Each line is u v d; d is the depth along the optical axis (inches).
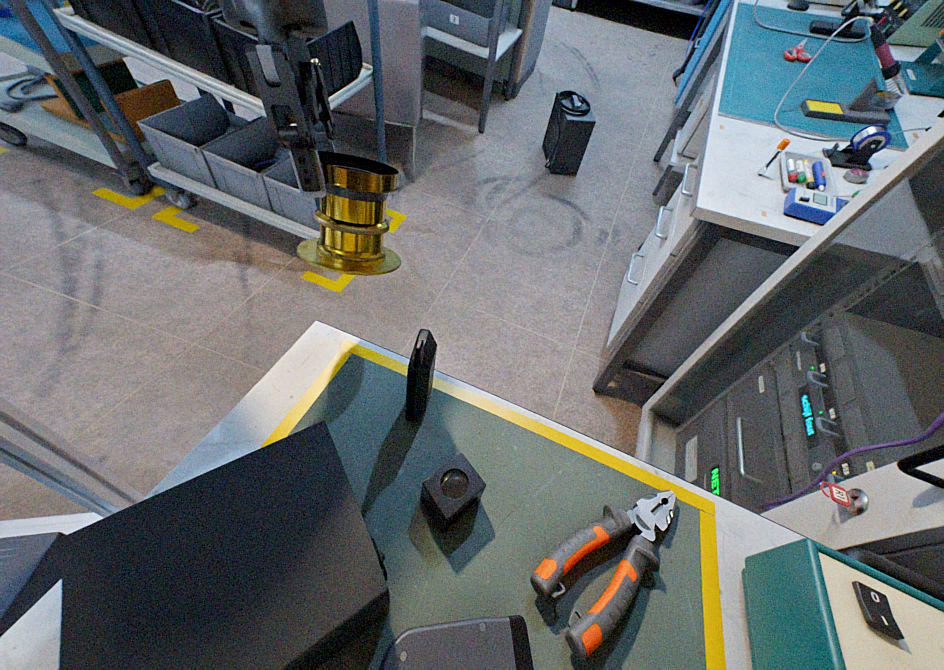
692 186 48.97
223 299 63.66
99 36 54.59
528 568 16.92
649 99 130.09
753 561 17.19
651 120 122.14
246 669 11.75
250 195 65.79
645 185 101.37
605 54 146.52
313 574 12.95
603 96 127.80
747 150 46.10
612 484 19.48
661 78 140.04
